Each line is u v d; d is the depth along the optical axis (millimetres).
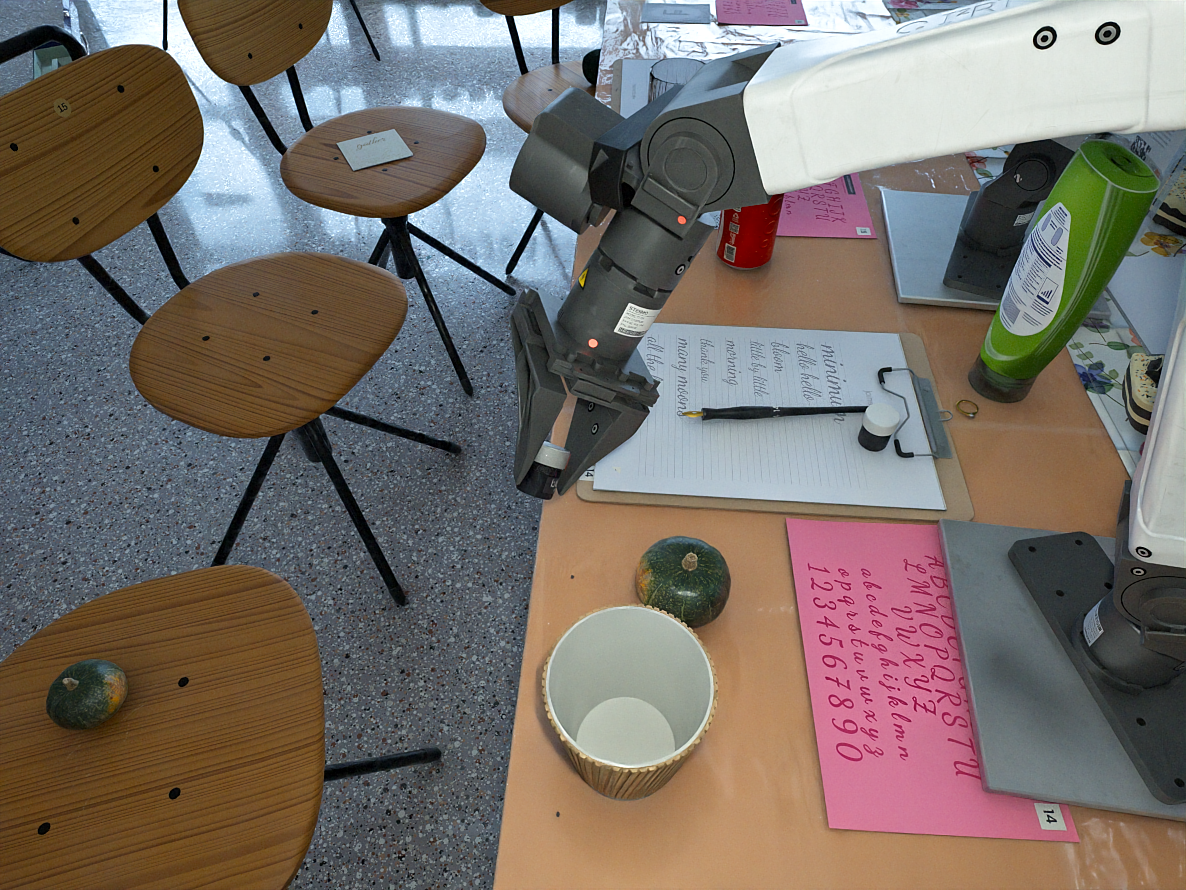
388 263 2170
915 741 530
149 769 771
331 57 3084
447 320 2004
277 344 1191
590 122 436
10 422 1781
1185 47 276
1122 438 708
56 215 1053
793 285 866
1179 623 458
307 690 830
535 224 2063
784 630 587
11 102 977
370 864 1167
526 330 508
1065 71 303
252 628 872
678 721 517
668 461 691
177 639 863
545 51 3099
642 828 497
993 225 839
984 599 588
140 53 1104
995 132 331
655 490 670
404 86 2905
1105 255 592
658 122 387
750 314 833
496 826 1200
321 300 1260
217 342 1195
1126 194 561
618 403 490
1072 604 573
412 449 1713
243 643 860
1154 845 487
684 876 478
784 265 890
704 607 558
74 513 1607
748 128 369
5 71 3032
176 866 712
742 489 669
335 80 2946
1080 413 732
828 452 696
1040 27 299
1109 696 527
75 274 2153
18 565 1525
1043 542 609
